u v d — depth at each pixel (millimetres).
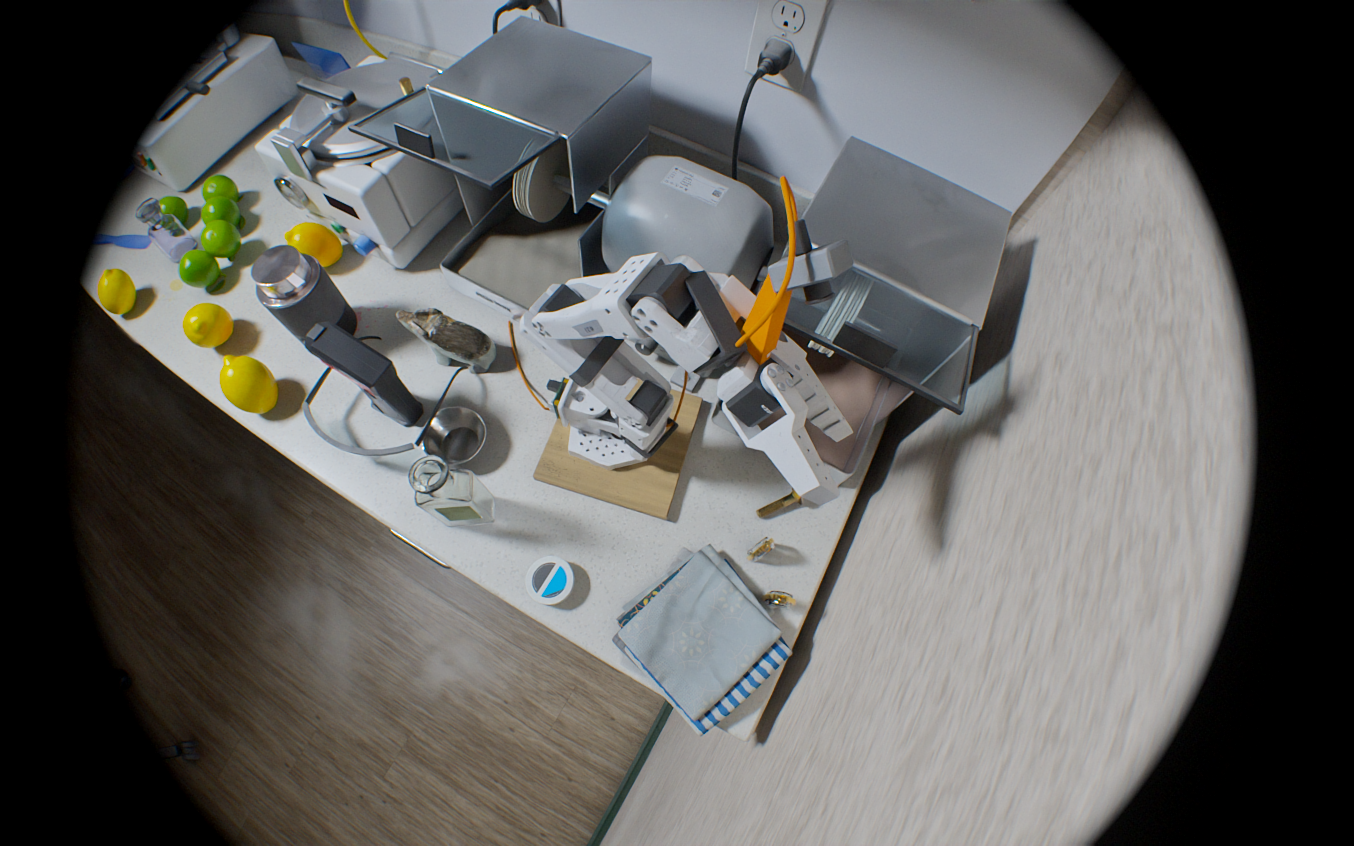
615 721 1286
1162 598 172
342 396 615
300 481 1469
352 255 697
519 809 1191
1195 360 208
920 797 250
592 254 632
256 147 579
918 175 468
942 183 466
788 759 440
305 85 531
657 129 684
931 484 467
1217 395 184
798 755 425
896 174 466
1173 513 187
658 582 544
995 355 466
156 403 1530
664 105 650
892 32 449
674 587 538
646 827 786
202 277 628
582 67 500
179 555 1355
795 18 477
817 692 465
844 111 543
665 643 515
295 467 1484
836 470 569
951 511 400
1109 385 273
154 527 1378
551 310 412
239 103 731
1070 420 298
